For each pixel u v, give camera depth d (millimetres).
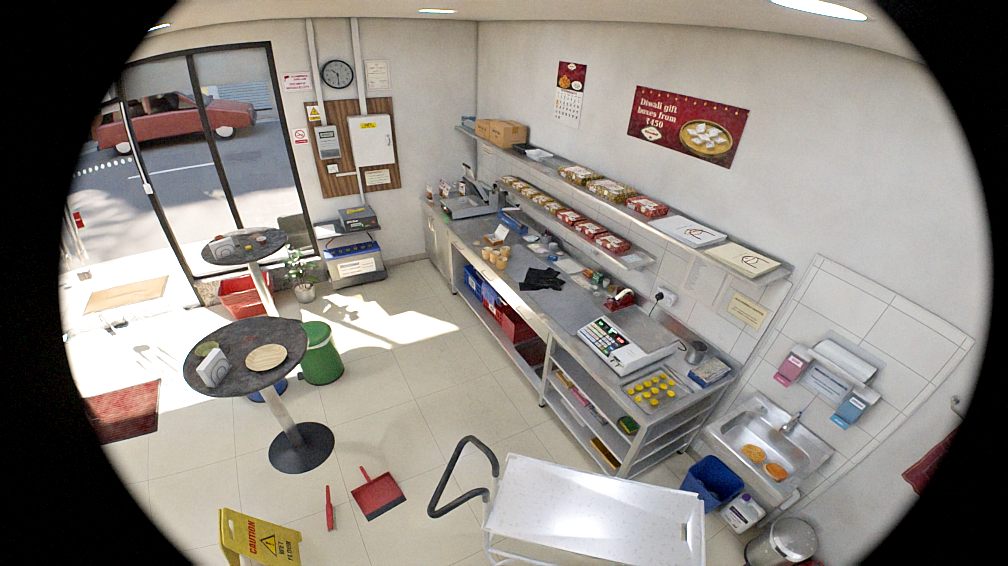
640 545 1286
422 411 2742
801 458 1699
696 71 1769
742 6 864
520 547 2000
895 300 1318
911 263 1246
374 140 3378
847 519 1626
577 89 2504
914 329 1276
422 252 4446
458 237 3271
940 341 1197
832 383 1603
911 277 1256
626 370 1996
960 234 1076
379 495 2192
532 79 2891
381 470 2335
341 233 3504
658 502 1429
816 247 1541
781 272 1650
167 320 3315
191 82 2540
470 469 2390
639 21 1909
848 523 1621
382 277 4028
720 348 2105
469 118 3668
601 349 2119
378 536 1989
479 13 2222
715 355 2128
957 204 1062
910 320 1284
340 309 3649
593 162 2583
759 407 1904
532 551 1985
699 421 2314
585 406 2396
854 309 1461
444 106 3631
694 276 2129
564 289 2676
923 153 1117
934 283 1190
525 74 2948
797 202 1560
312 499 2127
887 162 1230
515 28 2879
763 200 1687
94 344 2927
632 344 2081
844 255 1451
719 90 1704
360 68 3060
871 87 1193
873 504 1500
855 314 1461
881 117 1200
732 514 2078
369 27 2941
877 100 1191
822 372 1634
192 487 2063
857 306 1448
